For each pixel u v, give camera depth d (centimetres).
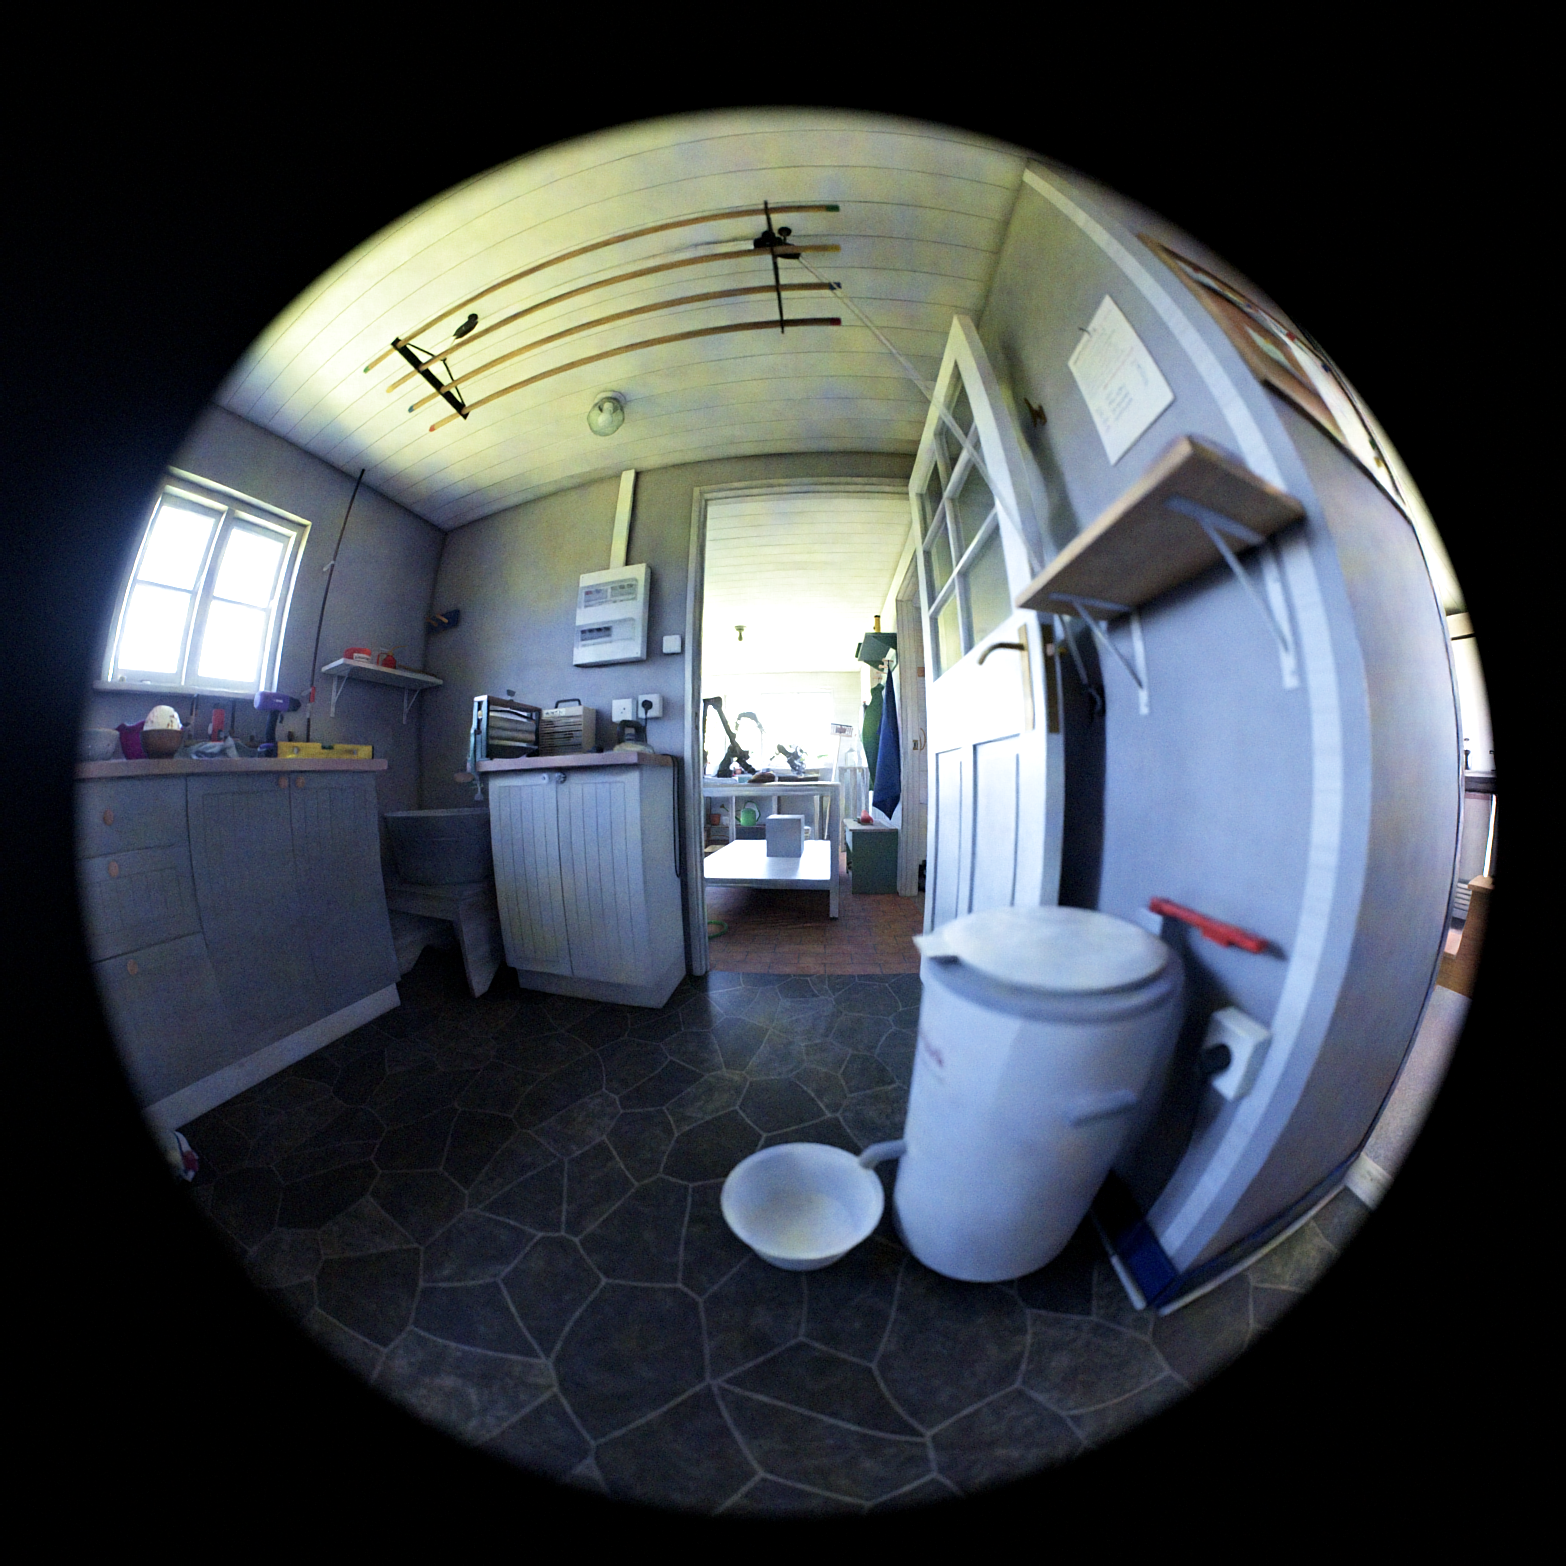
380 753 151.2
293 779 75.6
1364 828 17.7
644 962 134.8
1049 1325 27.5
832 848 240.5
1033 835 73.9
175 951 32.0
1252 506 21.0
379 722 149.0
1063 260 27.7
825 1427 17.9
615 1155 72.5
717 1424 18.1
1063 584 52.2
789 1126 85.8
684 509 157.9
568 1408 15.9
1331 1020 18.5
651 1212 58.5
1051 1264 39.1
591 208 28.7
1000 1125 38.0
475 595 168.5
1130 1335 19.1
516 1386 16.7
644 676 164.5
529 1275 38.2
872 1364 28.1
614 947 135.3
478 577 167.8
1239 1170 23.0
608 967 136.1
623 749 134.2
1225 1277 18.3
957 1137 42.0
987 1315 33.0
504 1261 39.3
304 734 107.7
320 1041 76.5
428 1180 50.7
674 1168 71.0
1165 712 51.2
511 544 165.2
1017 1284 37.4
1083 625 71.6
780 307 57.4
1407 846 15.8
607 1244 49.2
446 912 130.7
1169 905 45.0
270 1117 41.6
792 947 203.3
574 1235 49.5
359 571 119.9
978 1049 40.8
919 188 26.5
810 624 385.3
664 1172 69.5
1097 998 34.7
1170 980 34.7
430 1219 41.7
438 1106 73.6
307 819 81.1
